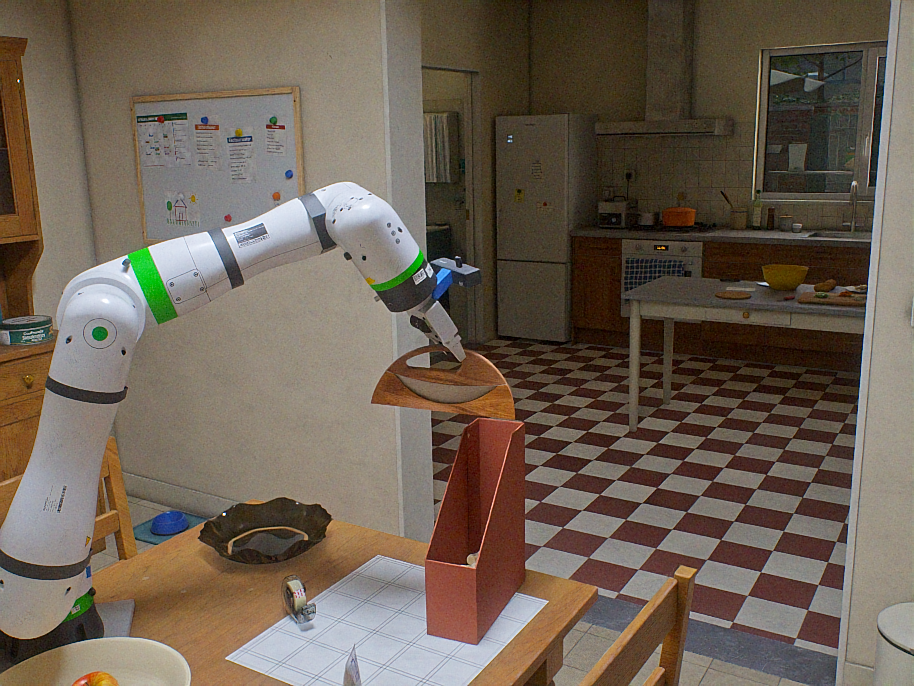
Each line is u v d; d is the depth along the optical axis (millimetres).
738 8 6403
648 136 6413
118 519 2069
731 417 5129
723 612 3036
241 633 1558
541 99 7334
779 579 3253
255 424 3639
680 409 5299
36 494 1241
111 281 1327
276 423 3574
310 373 3424
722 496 4011
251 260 1463
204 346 3707
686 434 4855
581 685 1104
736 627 2943
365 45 2998
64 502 1249
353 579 1740
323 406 3422
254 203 3386
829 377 5923
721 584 3226
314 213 1470
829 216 6352
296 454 3550
